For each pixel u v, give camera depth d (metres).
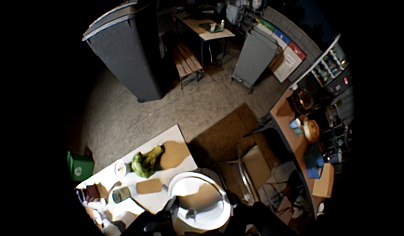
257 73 1.151
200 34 0.984
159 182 0.365
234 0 2.160
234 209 0.069
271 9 1.443
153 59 0.746
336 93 0.541
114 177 0.312
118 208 0.230
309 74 0.975
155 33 0.726
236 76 1.444
